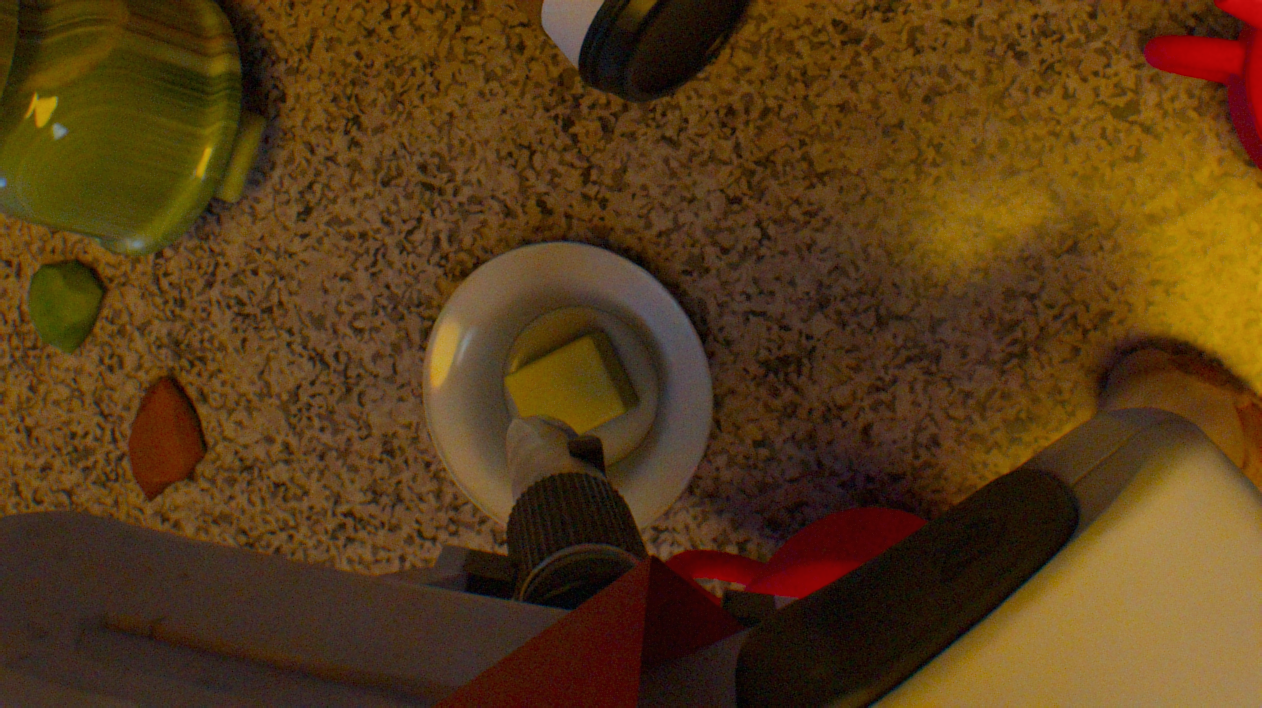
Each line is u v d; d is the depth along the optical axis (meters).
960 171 0.447
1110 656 0.095
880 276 0.449
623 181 0.475
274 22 0.517
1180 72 0.400
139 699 0.152
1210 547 0.100
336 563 0.487
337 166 0.503
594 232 0.476
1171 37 0.375
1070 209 0.436
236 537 0.499
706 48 0.459
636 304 0.450
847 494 0.444
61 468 0.522
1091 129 0.437
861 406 0.446
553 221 0.480
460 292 0.463
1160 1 0.436
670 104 0.474
